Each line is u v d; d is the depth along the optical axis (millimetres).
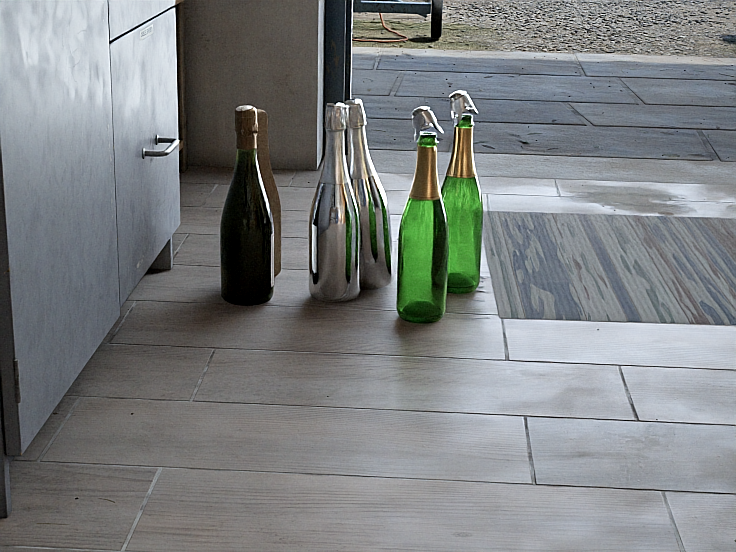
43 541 1391
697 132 3567
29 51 1387
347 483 1533
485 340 1995
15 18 1337
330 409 1735
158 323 2033
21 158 1374
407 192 2853
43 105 1444
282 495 1501
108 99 1730
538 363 1910
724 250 2477
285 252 2407
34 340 1445
